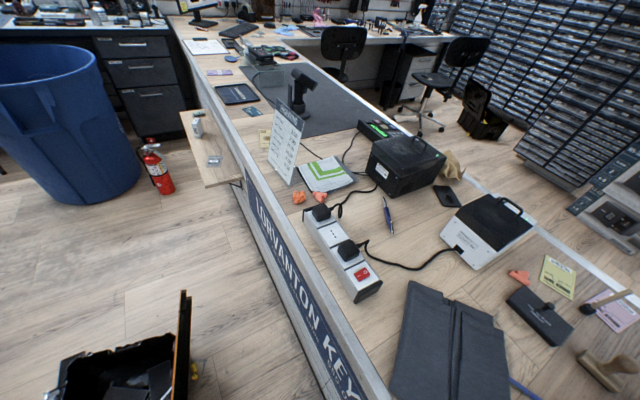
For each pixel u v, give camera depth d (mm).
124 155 1616
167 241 1467
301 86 969
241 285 1330
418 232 668
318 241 590
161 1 1939
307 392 1040
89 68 1270
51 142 1267
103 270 1304
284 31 2005
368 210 705
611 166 1771
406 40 2511
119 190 1652
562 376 458
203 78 1221
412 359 428
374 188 761
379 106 3177
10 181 1652
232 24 2054
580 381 455
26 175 1705
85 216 1526
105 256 1359
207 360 1079
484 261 565
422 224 690
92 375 963
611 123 1847
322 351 755
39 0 1648
